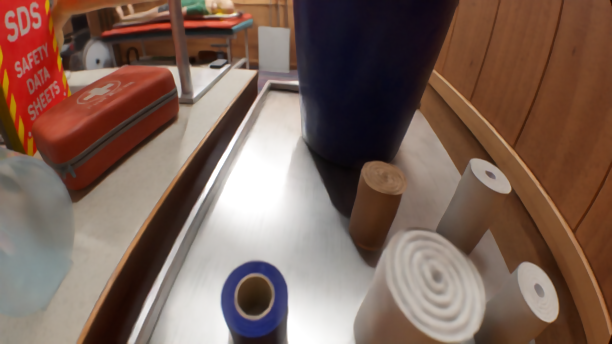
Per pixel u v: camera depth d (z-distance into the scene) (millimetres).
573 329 158
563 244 207
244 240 265
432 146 446
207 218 285
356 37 252
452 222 246
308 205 311
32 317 137
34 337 125
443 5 224
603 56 133
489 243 269
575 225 193
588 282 149
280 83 601
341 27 254
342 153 359
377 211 232
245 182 338
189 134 389
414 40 243
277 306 165
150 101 351
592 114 168
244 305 194
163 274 206
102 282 186
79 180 256
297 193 327
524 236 297
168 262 216
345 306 215
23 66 281
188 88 487
